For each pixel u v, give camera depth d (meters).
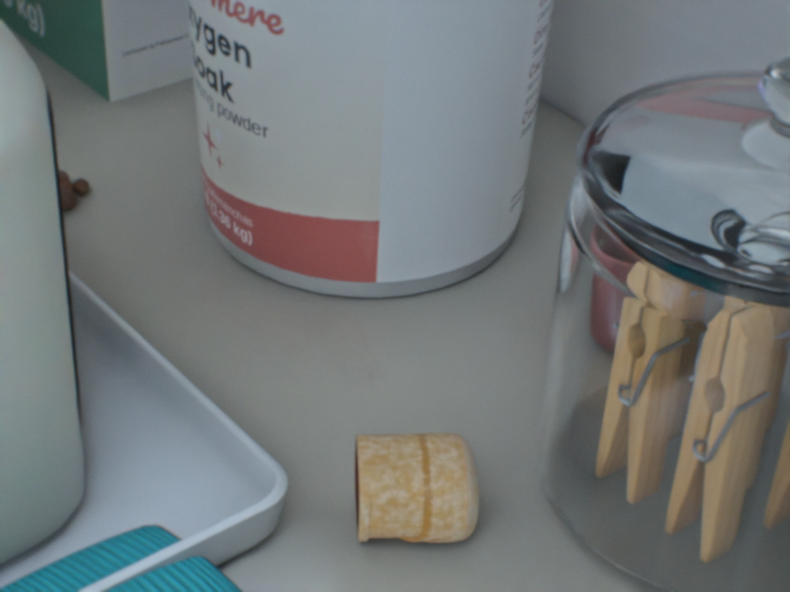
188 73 0.635
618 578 0.418
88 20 0.607
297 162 0.487
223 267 0.528
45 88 0.364
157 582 0.387
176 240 0.540
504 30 0.473
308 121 0.476
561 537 0.429
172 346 0.491
